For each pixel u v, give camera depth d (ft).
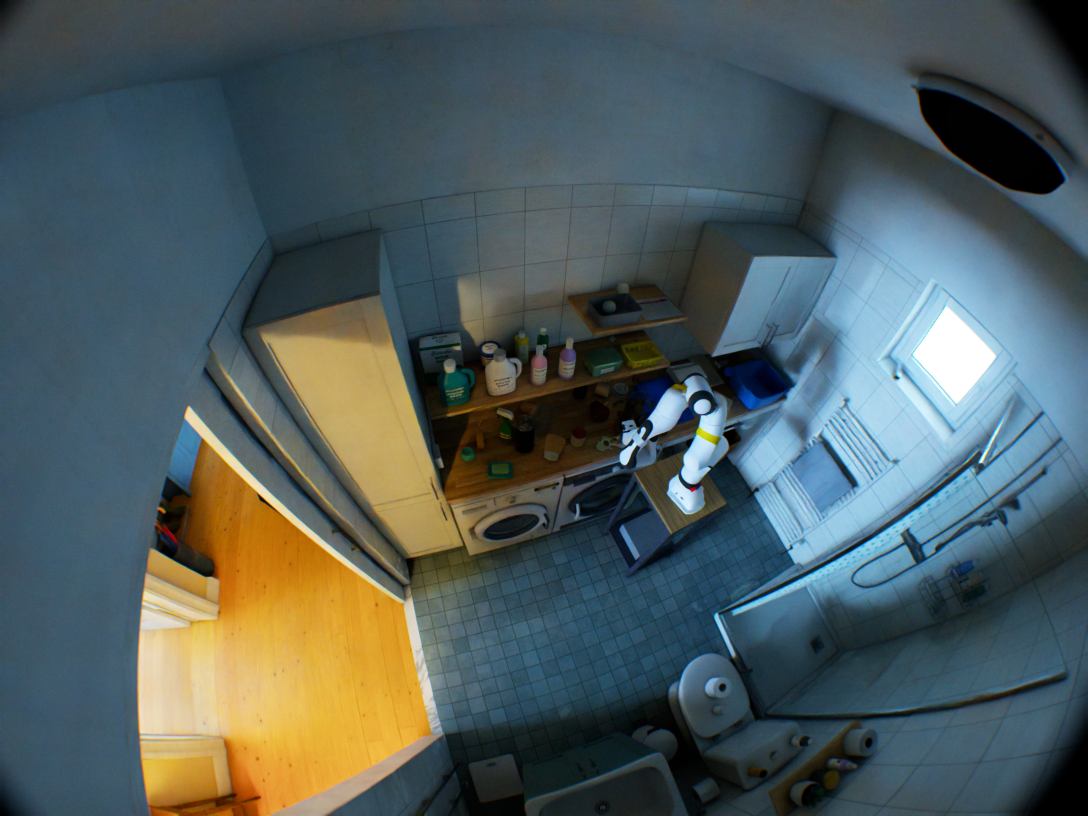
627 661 6.321
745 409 6.915
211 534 7.768
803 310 5.879
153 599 4.795
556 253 5.045
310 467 3.908
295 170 3.165
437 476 5.455
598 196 4.512
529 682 6.117
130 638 0.901
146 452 1.420
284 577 7.286
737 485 8.966
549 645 6.625
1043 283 1.477
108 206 1.105
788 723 3.361
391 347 3.466
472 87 3.106
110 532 1.018
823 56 1.306
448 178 3.852
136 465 1.318
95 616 0.758
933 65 0.522
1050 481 1.588
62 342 0.872
